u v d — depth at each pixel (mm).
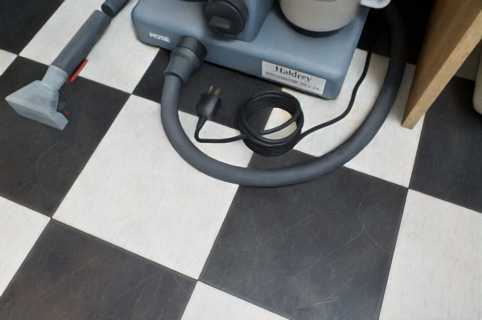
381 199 526
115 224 517
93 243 506
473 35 400
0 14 698
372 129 547
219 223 515
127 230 513
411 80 615
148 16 585
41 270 491
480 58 589
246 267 489
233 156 560
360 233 506
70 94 615
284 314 463
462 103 594
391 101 569
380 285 476
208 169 525
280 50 547
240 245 501
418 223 510
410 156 555
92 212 525
